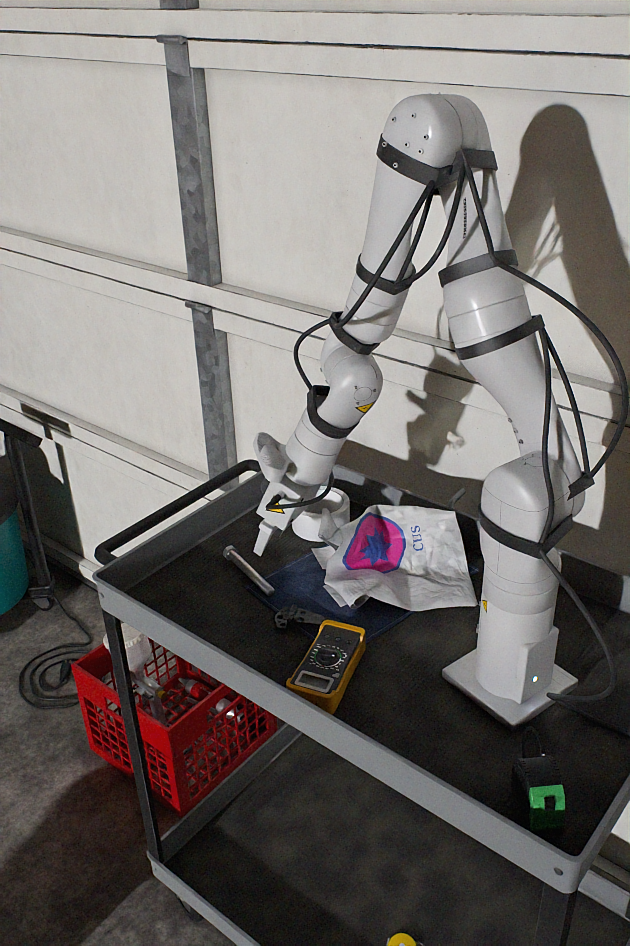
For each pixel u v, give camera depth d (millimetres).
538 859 911
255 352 1793
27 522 2430
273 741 1882
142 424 2172
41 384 2411
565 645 1230
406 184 953
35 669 2390
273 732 2166
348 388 1110
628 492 1370
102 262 1948
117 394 2188
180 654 1230
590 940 1534
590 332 1299
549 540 984
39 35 1767
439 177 931
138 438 2210
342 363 1117
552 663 1126
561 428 997
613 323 1270
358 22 1298
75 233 2020
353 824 1752
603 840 948
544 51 1143
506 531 1003
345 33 1320
